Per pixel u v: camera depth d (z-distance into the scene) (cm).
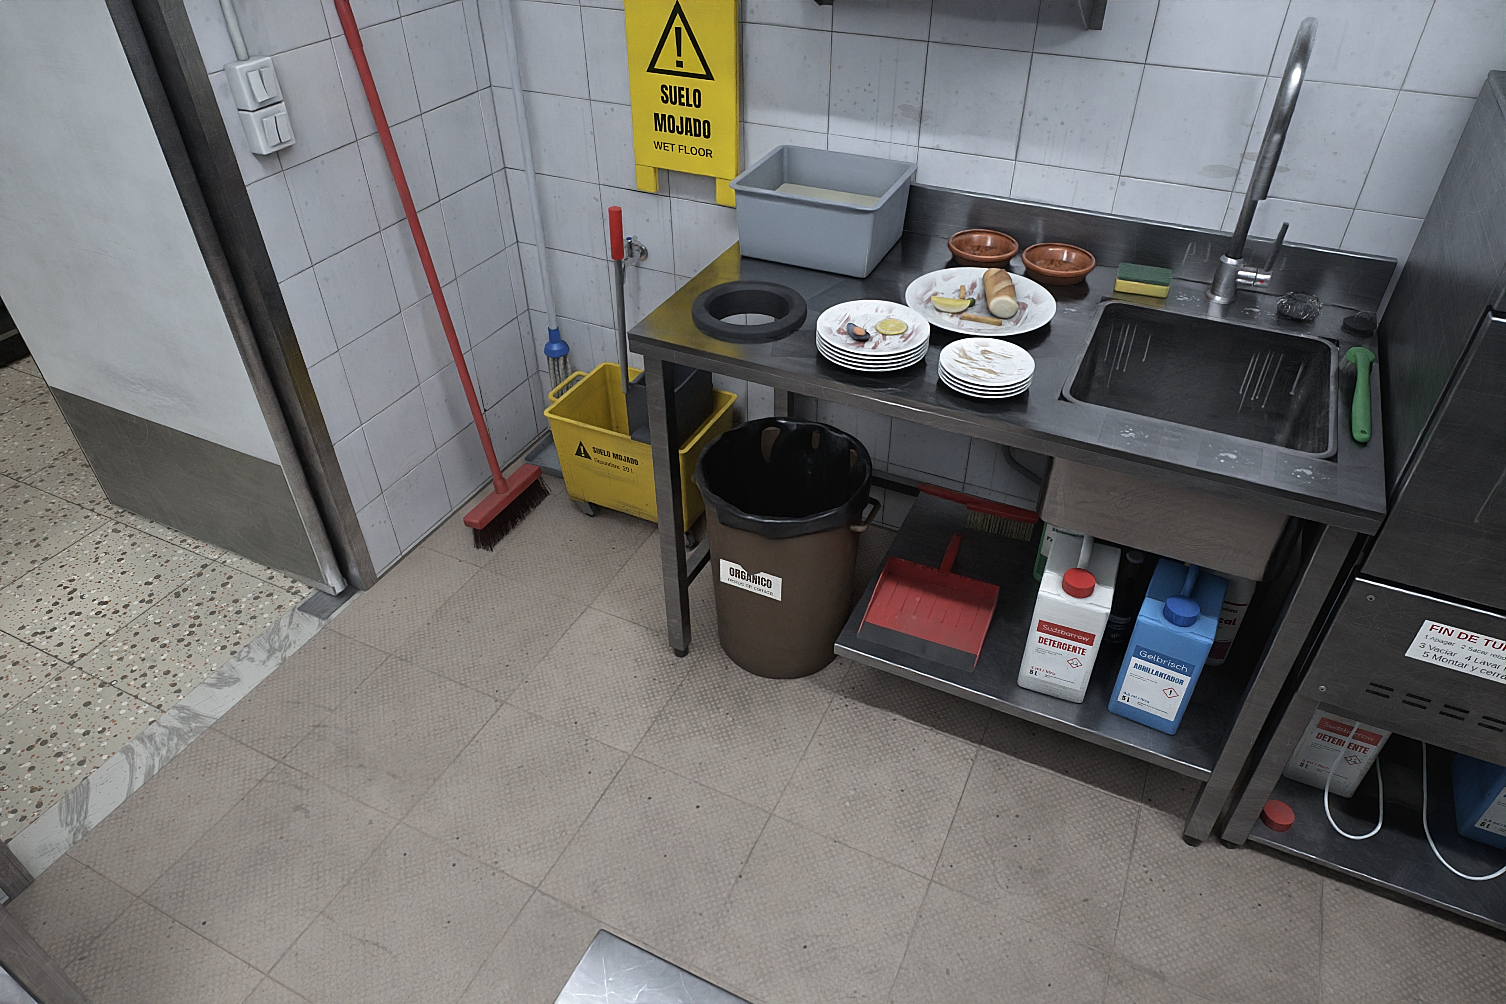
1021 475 231.2
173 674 221.0
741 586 201.4
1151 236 184.4
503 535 256.5
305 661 223.8
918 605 204.9
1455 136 157.7
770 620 205.5
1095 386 190.2
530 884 179.6
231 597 240.9
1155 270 182.2
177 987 165.1
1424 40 152.5
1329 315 174.2
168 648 227.4
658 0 198.3
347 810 192.3
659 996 77.5
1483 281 120.5
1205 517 152.9
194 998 163.7
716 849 184.9
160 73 168.8
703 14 195.7
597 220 244.3
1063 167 187.5
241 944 171.0
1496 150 131.7
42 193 197.8
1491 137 136.1
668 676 219.3
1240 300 179.2
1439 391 125.6
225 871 182.1
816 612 205.7
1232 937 170.6
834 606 208.5
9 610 237.8
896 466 246.3
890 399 154.6
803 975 165.9
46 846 186.5
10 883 176.7
